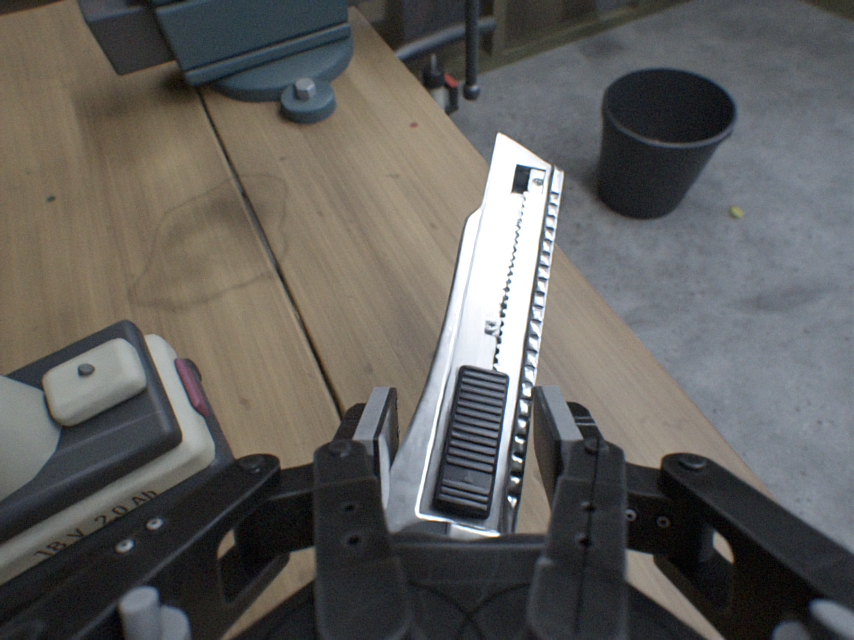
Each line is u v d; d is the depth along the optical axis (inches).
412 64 72.69
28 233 13.83
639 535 4.63
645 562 8.87
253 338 11.69
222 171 14.74
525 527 9.26
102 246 13.44
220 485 4.50
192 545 3.83
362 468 4.66
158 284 12.67
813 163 62.28
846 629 3.02
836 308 51.52
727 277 54.18
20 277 13.02
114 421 8.14
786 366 48.49
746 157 63.45
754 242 56.43
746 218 58.30
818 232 56.70
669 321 51.73
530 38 76.43
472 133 68.62
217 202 14.09
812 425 45.41
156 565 3.59
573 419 5.53
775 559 3.51
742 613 3.83
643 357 10.93
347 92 16.43
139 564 3.61
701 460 4.52
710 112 55.16
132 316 12.20
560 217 59.90
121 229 13.73
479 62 73.92
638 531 4.62
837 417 45.69
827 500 42.13
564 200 61.29
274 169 14.68
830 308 51.56
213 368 11.34
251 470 4.68
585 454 4.78
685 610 8.46
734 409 46.55
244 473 4.67
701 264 55.24
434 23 62.97
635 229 58.31
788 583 3.44
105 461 7.82
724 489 4.21
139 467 8.24
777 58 73.51
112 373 7.98
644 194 55.45
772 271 54.28
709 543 4.51
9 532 7.62
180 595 3.76
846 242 55.77
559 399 6.01
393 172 14.38
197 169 14.84
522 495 9.55
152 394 8.38
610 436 10.06
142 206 14.15
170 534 3.90
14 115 16.59
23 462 7.57
